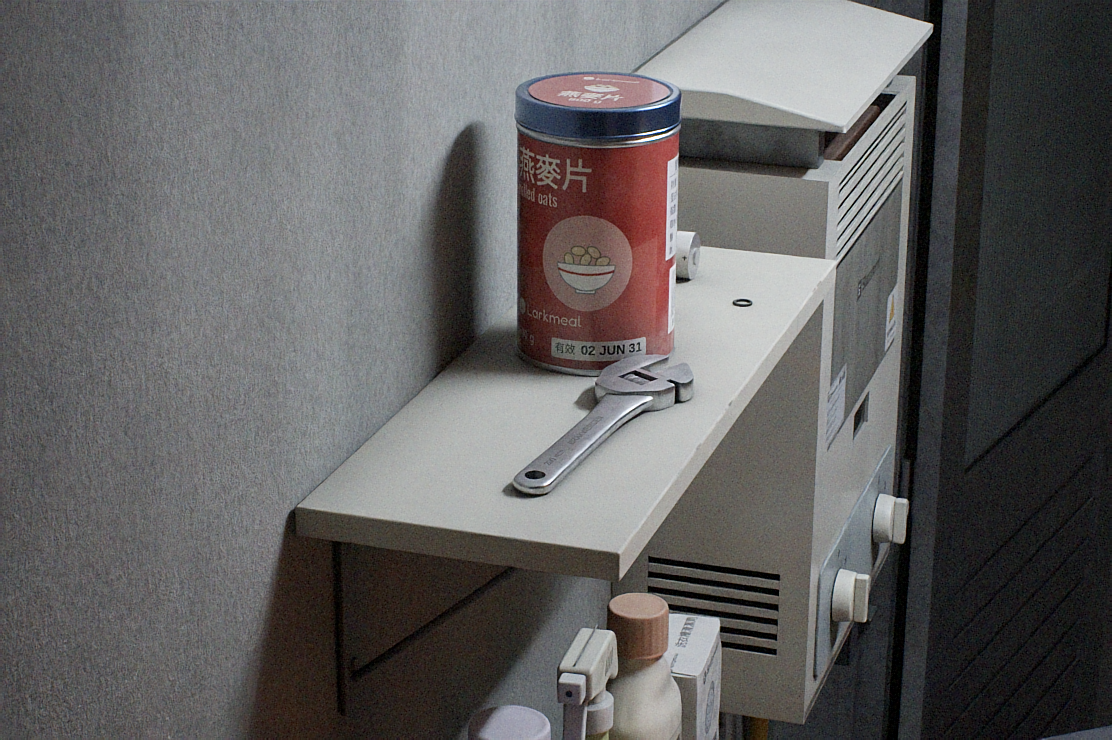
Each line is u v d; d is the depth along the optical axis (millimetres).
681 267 1735
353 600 1462
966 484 3480
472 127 1584
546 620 1869
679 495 1424
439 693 1650
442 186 1544
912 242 3264
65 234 1089
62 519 1117
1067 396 3833
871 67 1997
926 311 3303
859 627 2304
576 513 1362
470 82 1571
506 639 1779
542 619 1859
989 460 3551
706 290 1727
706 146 1915
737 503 1975
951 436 3383
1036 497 3834
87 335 1120
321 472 1408
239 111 1247
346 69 1374
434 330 1560
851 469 2097
